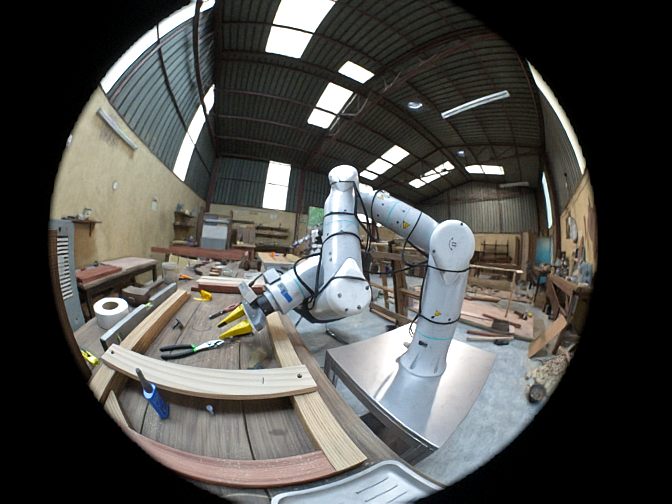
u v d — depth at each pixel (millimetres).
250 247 4217
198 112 2957
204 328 417
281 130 5658
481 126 2879
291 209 8178
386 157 7275
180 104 1920
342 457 83
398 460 70
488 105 1907
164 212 2698
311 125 5530
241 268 1521
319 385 283
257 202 7467
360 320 2226
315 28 1471
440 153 6253
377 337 554
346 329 1940
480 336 1308
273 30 1442
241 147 6309
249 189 7287
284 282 421
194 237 5143
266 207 7686
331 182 529
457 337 1455
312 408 182
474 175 6917
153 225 2271
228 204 6846
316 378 306
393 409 213
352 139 6260
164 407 84
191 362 249
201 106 2947
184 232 4119
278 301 391
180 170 3249
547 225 2582
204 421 112
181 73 1219
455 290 311
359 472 61
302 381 236
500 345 944
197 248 3264
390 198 505
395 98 3793
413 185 9623
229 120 4653
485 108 2116
